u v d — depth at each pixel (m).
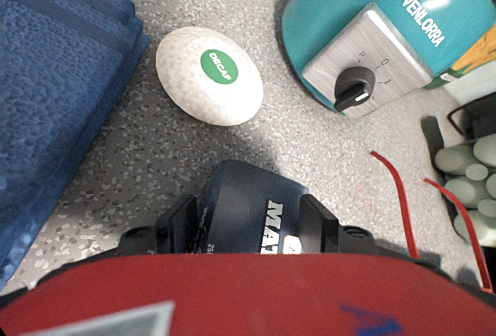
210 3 0.188
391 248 0.223
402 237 0.239
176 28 0.164
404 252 0.233
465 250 0.303
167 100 0.144
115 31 0.115
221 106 0.149
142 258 0.050
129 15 0.129
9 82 0.088
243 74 0.164
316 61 0.172
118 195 0.116
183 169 0.137
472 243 0.245
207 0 0.188
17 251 0.088
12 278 0.090
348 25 0.147
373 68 0.159
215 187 0.118
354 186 0.221
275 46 0.218
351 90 0.163
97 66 0.106
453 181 0.306
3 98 0.086
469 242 0.309
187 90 0.140
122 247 0.067
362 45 0.149
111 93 0.122
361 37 0.145
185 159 0.140
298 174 0.186
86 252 0.103
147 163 0.127
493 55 0.314
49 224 0.100
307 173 0.192
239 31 0.197
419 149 0.323
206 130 0.153
